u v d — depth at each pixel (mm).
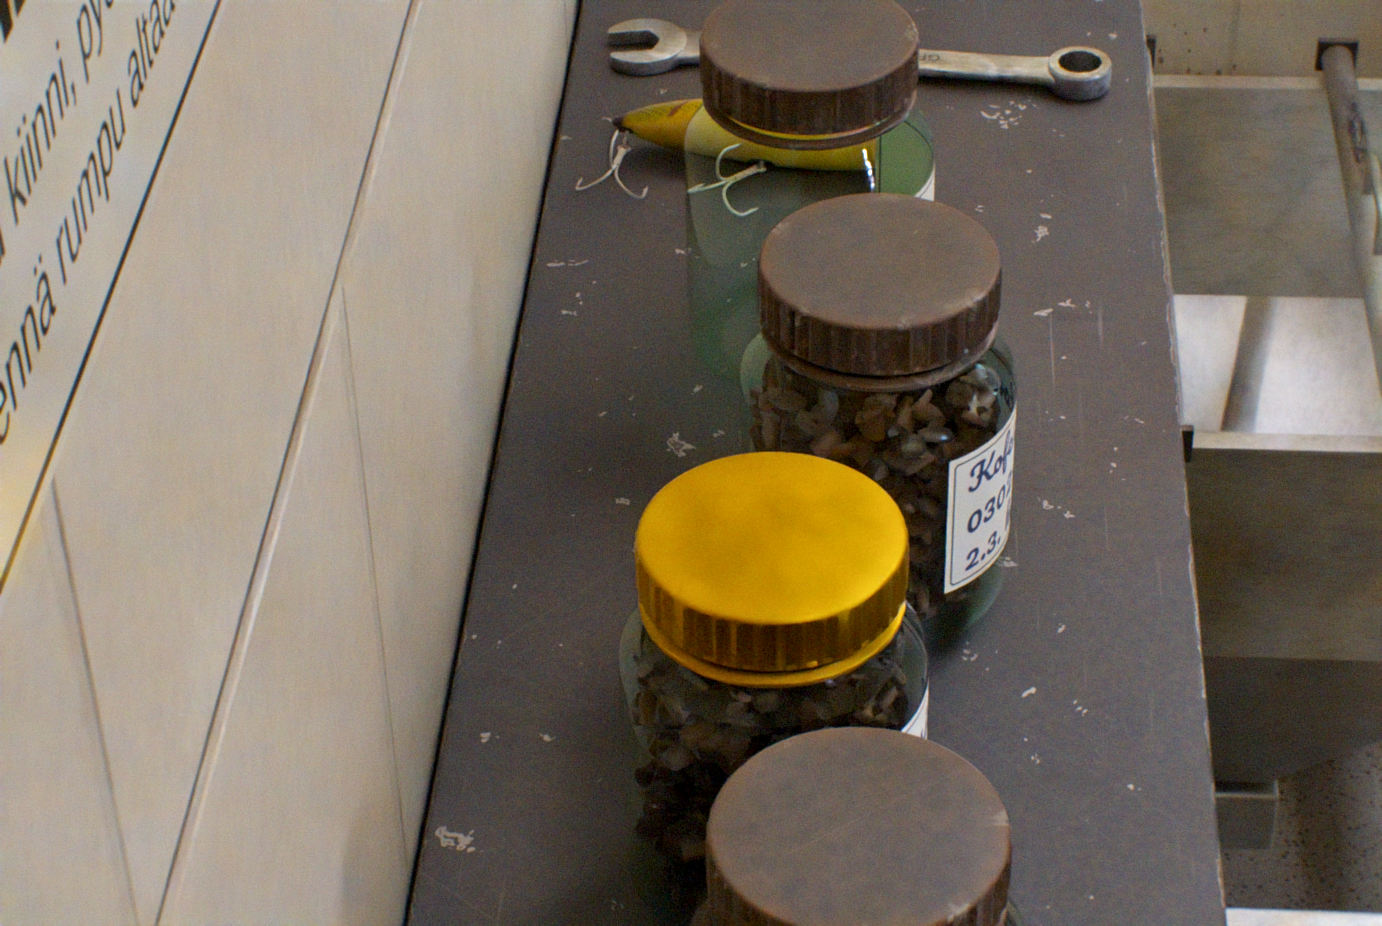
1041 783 788
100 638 464
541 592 850
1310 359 2610
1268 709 2374
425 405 778
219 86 535
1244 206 2551
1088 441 898
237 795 565
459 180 827
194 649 527
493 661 828
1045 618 838
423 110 762
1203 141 2515
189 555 522
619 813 782
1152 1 3651
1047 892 758
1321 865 2720
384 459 718
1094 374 924
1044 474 886
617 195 1005
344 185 657
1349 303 2602
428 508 787
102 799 468
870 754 644
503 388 931
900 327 763
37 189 415
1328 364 2609
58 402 428
